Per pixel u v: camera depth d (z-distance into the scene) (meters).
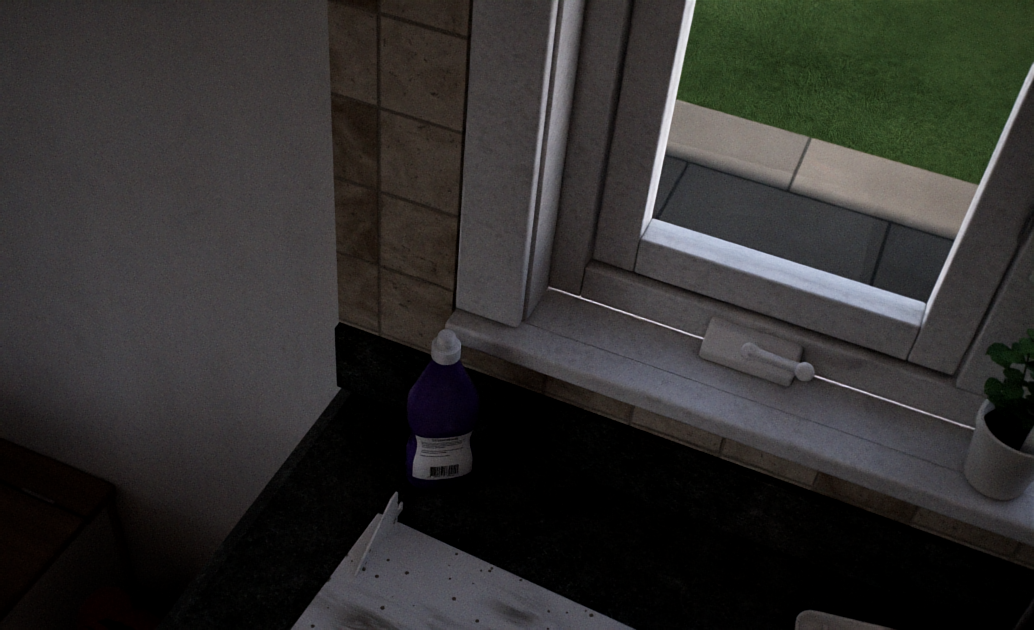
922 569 1.207
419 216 1.192
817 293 1.163
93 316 1.562
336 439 1.348
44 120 1.349
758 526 1.266
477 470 1.330
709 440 1.228
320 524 1.258
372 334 1.338
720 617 1.210
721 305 1.215
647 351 1.220
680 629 1.196
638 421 1.253
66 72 1.283
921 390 1.169
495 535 1.265
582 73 1.094
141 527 1.890
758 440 1.152
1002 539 1.152
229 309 1.434
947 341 1.134
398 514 1.255
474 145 1.095
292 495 1.283
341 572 1.206
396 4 1.040
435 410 1.211
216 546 1.829
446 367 1.183
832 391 1.198
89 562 1.854
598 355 1.210
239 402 1.552
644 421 1.250
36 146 1.384
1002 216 1.029
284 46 1.136
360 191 1.203
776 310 1.193
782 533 1.257
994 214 1.030
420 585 1.202
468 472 1.297
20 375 1.738
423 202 1.177
